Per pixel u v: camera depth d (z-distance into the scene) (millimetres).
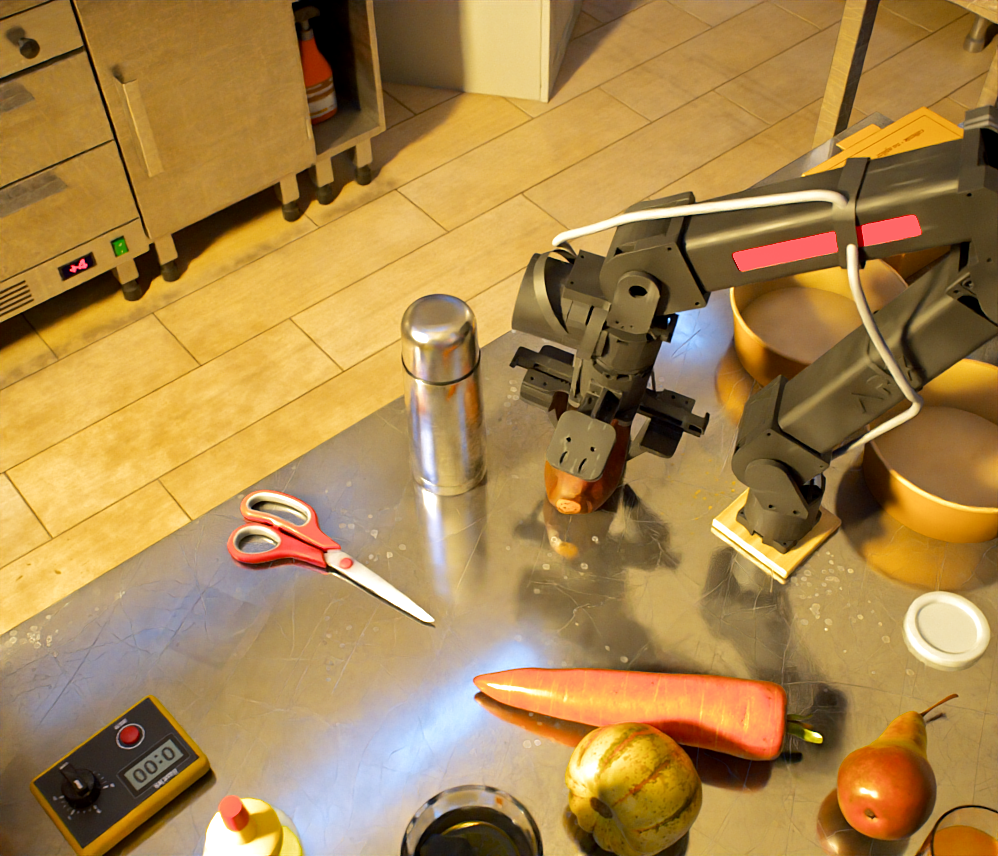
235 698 939
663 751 819
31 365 2379
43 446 2244
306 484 1075
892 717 926
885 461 1005
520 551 1027
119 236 2297
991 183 685
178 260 2577
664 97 2954
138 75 2112
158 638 974
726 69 3031
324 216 2669
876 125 1417
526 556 1024
